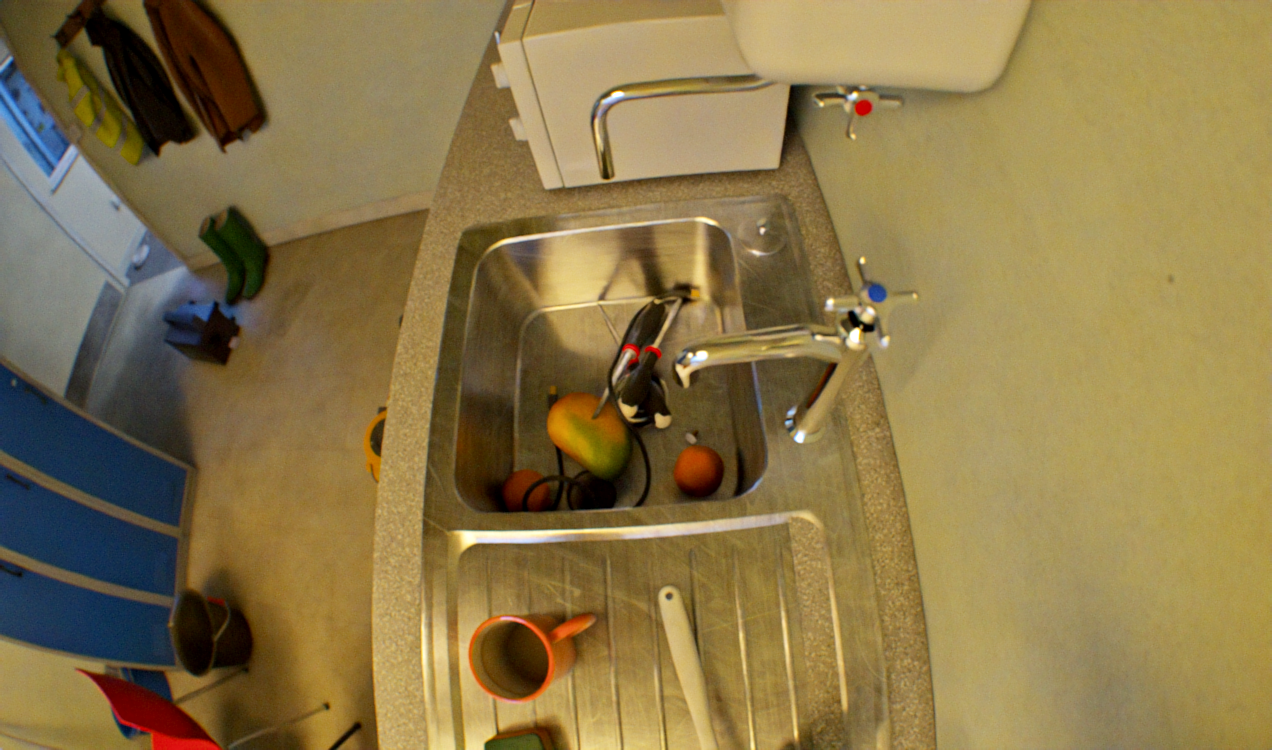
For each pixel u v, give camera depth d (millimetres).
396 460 551
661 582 484
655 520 509
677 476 647
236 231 1713
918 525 472
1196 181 130
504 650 435
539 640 450
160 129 1090
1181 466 152
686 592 478
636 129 638
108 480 944
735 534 504
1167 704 121
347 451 1501
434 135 1687
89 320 1676
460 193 755
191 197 1600
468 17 1288
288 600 1244
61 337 1423
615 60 539
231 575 1266
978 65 238
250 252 1826
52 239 1292
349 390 1611
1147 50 136
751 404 605
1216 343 131
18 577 382
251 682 1079
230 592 1234
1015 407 304
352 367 1655
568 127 623
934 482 437
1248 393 112
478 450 615
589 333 816
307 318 1778
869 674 418
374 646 443
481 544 507
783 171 737
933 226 403
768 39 236
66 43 605
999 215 302
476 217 726
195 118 1265
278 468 1471
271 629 1187
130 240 2159
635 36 512
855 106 313
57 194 1365
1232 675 86
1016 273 292
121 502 987
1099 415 217
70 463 770
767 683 428
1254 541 98
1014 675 272
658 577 487
